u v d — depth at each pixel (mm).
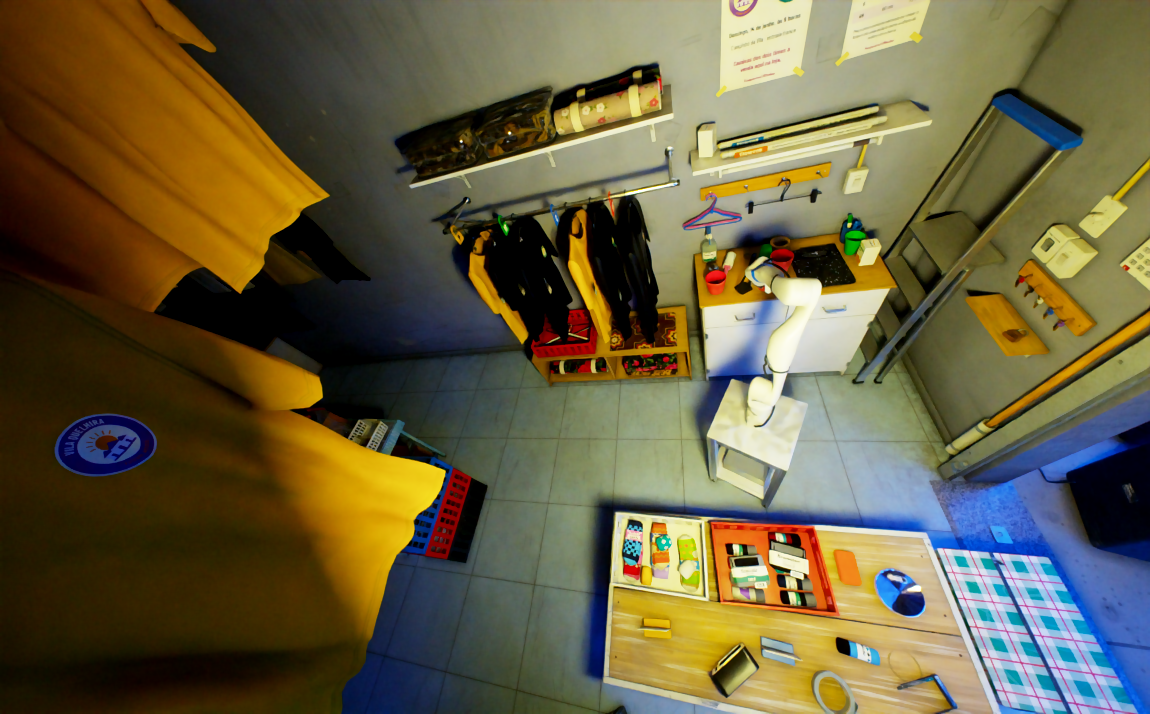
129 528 368
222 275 771
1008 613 1130
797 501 1923
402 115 1671
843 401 2164
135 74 665
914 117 1310
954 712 1038
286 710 501
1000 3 1154
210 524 427
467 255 2368
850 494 1873
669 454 2281
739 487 1927
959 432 1780
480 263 1884
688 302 2487
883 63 1311
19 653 306
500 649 1913
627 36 1335
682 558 1433
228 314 3318
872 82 1361
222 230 753
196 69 756
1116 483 1428
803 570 1280
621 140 1646
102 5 626
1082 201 1141
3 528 302
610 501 2212
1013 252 1398
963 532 1654
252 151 820
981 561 1217
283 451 521
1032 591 1143
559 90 1509
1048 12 1158
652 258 2201
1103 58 1052
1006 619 1124
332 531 559
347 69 1539
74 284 751
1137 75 978
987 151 1475
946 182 1536
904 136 1497
